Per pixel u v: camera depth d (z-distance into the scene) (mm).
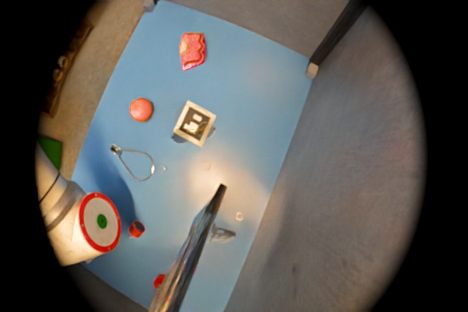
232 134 510
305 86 517
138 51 528
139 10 1376
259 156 505
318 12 368
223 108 514
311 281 182
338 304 131
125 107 516
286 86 517
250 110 514
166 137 510
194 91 518
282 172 469
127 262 488
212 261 488
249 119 512
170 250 490
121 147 509
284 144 507
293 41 490
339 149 234
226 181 501
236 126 511
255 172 503
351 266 138
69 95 1334
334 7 335
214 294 482
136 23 1364
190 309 479
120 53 1351
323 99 366
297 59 523
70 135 1312
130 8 1380
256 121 511
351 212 166
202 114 513
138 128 512
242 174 502
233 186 500
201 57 511
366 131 188
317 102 399
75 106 1327
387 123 157
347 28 338
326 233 193
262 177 502
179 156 506
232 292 472
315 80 482
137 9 1378
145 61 525
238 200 498
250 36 528
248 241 491
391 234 112
